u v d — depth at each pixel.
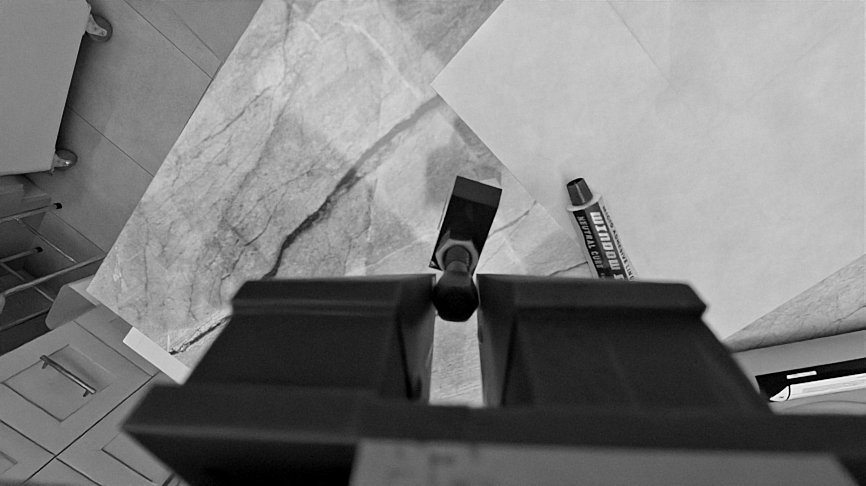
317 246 0.270
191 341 0.317
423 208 0.251
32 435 0.798
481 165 0.236
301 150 0.244
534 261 0.257
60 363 0.933
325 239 0.267
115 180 1.266
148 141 1.200
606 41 0.203
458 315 0.111
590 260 0.236
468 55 0.213
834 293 0.244
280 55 0.223
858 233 0.227
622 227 0.241
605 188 0.233
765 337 0.261
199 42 1.070
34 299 1.424
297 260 0.276
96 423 0.908
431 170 0.241
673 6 0.194
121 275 0.298
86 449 0.849
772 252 0.237
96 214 1.325
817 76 0.199
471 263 0.148
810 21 0.190
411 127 0.232
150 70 1.114
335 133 0.238
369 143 0.238
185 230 0.276
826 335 0.256
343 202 0.255
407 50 0.216
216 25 1.039
